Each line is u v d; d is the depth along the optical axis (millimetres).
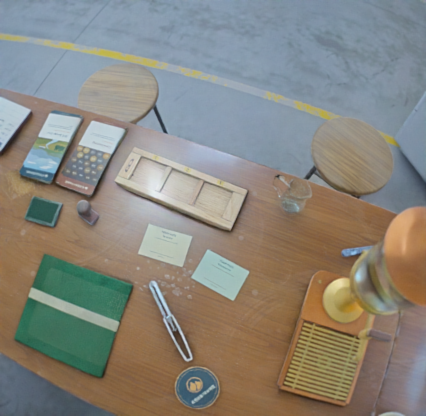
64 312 784
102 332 771
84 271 820
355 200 912
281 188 920
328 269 843
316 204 905
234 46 2378
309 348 757
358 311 776
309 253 858
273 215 893
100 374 736
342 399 712
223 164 943
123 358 760
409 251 448
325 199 911
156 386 739
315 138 1299
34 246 851
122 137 962
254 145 2075
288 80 2270
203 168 937
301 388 724
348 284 798
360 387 737
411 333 782
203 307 808
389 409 713
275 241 868
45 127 964
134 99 1353
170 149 957
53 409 1514
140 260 845
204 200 887
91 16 2517
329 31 2482
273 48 2381
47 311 783
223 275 834
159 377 746
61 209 889
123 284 812
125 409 716
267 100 2201
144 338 778
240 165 942
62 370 742
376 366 755
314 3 2616
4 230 864
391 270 451
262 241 868
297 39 2428
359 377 746
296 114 2166
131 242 861
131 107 1338
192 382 740
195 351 770
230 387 741
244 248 860
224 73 2278
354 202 910
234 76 2270
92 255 847
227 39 2405
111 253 850
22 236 859
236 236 871
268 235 873
